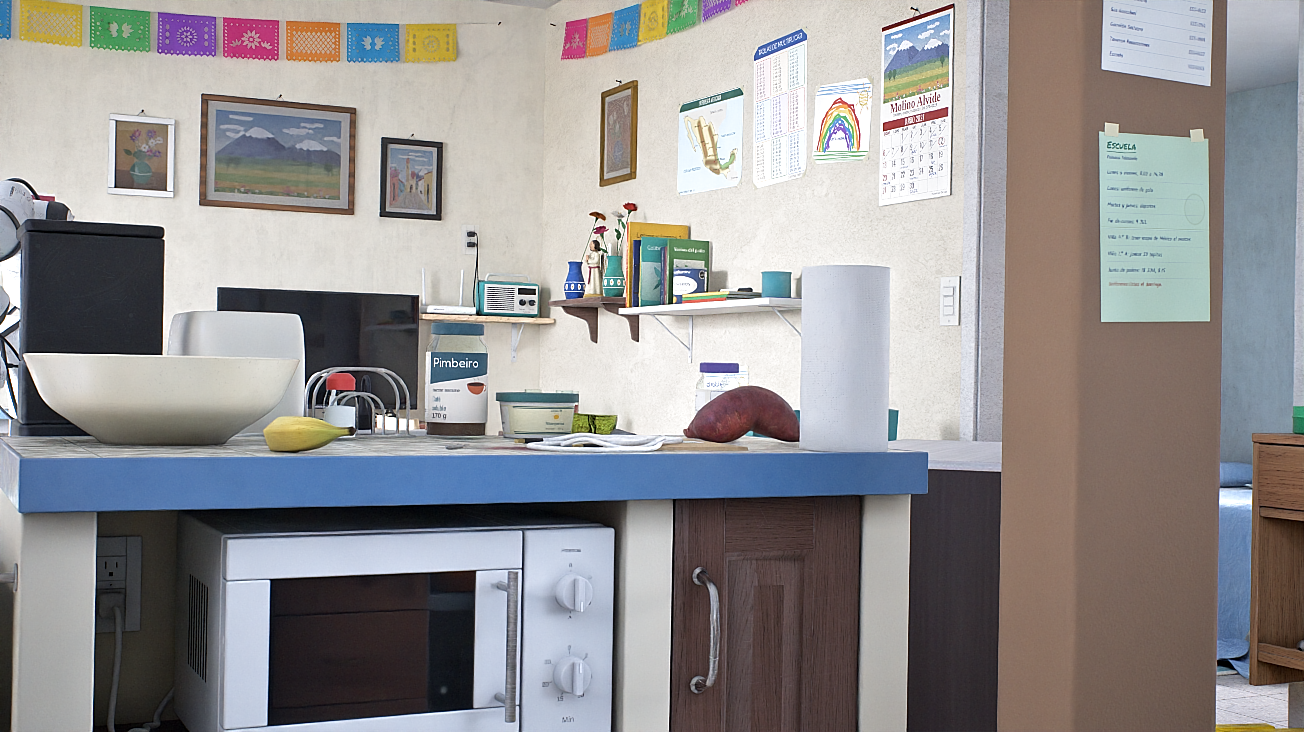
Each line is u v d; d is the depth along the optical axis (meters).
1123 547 1.555
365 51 5.733
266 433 1.658
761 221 4.504
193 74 5.471
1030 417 1.590
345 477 1.587
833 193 4.156
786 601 1.864
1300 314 2.741
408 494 1.617
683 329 4.943
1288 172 7.246
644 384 5.196
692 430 2.056
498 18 5.979
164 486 1.507
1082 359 1.531
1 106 5.193
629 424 5.298
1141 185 1.563
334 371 1.994
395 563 1.654
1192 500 1.596
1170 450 1.583
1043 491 1.570
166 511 1.884
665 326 4.851
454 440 1.998
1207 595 1.606
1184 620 1.592
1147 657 1.570
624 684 1.763
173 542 1.887
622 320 5.366
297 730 1.608
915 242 3.813
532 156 6.044
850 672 1.902
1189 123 1.593
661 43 5.128
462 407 2.044
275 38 5.585
